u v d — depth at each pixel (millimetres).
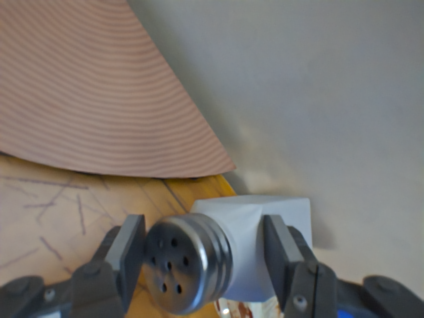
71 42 316
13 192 316
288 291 109
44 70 301
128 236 121
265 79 322
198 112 367
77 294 90
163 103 349
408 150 263
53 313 93
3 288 94
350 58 253
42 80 299
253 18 293
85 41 322
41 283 95
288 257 109
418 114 243
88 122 311
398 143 265
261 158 397
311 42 267
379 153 282
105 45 330
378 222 327
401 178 282
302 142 335
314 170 346
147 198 376
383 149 277
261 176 418
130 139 327
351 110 276
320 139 317
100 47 328
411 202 289
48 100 298
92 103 315
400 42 225
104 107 320
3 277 299
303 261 105
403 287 95
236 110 379
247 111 366
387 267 355
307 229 182
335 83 273
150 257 138
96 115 315
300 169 360
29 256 310
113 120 322
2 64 288
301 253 118
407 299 91
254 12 288
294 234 131
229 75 354
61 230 327
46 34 307
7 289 92
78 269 101
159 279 133
